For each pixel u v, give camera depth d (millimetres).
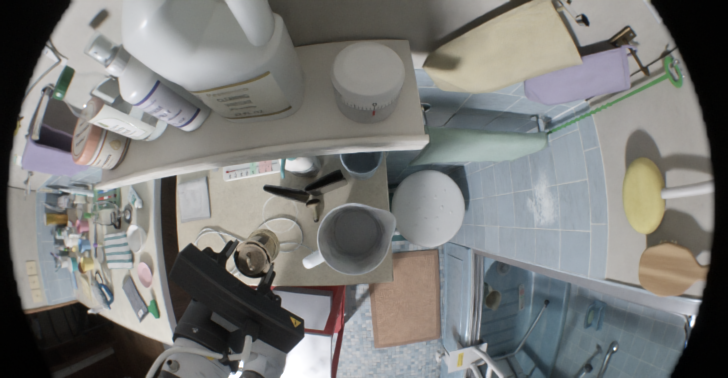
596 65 173
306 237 643
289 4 176
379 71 176
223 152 236
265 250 307
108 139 192
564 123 407
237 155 224
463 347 1058
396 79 178
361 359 1412
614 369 484
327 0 178
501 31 178
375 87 177
